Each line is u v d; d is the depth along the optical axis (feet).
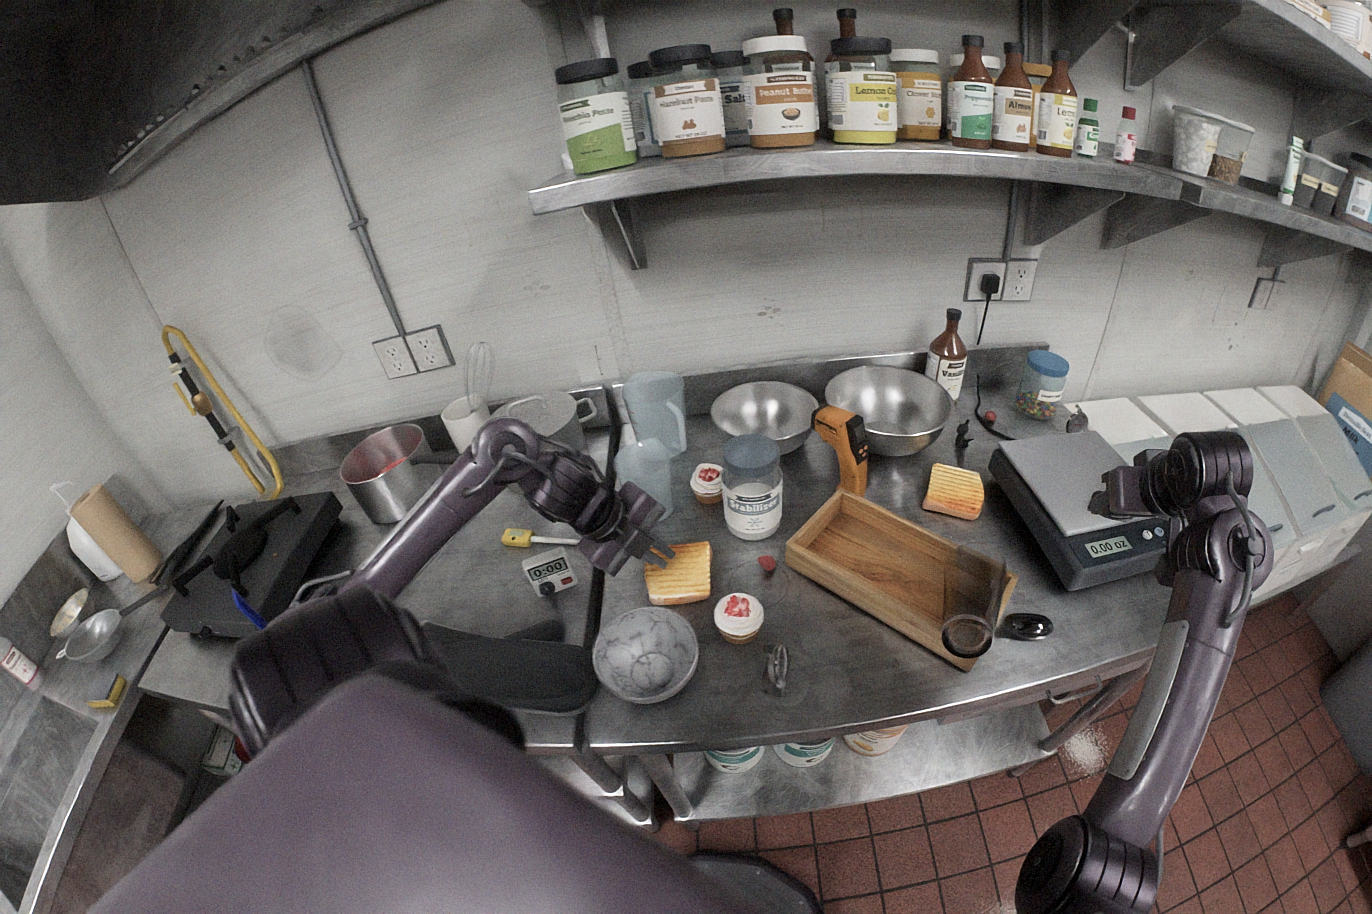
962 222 2.593
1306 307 2.418
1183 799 2.630
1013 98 1.560
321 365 3.268
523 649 2.119
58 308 2.570
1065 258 2.651
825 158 1.688
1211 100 1.631
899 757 3.296
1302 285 2.292
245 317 2.943
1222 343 2.876
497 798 0.311
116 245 2.349
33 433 2.580
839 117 1.773
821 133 2.310
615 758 2.880
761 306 3.058
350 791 0.315
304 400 3.469
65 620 2.560
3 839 1.216
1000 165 1.615
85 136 1.632
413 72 2.037
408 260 2.797
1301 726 2.411
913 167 1.676
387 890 0.254
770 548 2.458
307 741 0.351
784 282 2.945
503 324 3.132
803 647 2.003
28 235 2.043
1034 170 1.602
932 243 2.706
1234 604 0.701
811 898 2.599
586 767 2.311
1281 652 3.092
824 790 3.235
